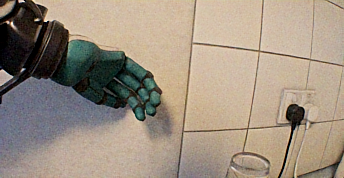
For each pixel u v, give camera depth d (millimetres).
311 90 464
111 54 273
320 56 457
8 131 322
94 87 275
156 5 352
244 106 421
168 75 380
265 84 425
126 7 340
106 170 383
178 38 372
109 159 381
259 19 395
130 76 321
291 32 421
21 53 178
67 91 341
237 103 415
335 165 563
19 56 180
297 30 424
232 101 412
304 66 447
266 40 407
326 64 469
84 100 351
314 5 428
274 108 444
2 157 325
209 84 393
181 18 367
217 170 435
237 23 385
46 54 194
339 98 509
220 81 397
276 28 409
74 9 319
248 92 418
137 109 318
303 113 426
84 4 322
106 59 268
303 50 438
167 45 370
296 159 501
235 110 417
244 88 413
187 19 370
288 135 472
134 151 390
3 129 319
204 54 380
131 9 343
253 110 429
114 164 385
